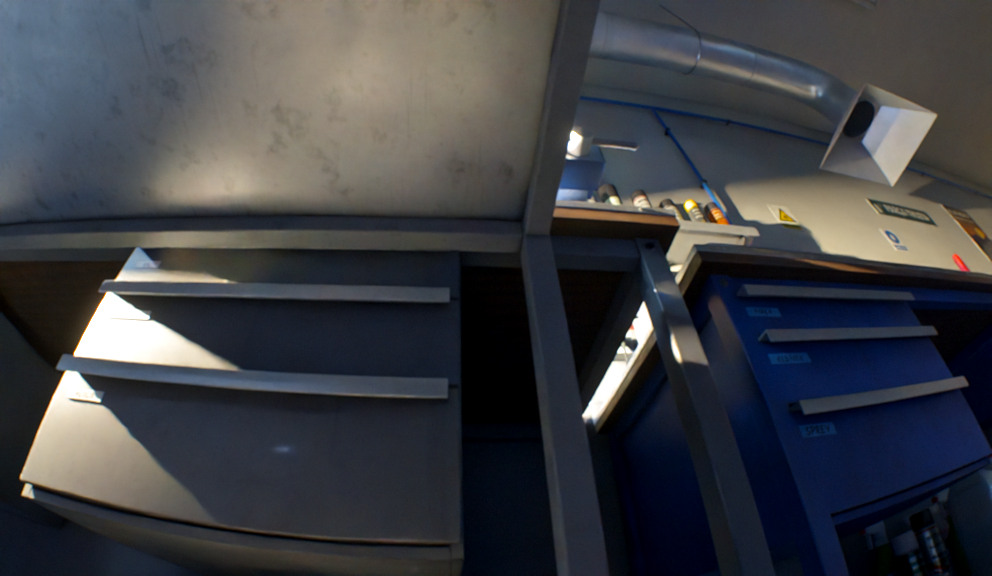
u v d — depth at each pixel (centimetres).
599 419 112.6
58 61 30.6
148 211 47.4
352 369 45.0
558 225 62.4
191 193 46.4
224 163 44.1
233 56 35.3
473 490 101.8
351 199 49.8
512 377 92.8
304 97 39.7
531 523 97.6
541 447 111.3
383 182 48.4
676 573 74.0
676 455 80.1
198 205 47.8
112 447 34.3
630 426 103.0
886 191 254.0
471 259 60.9
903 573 70.0
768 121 294.4
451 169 47.9
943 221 244.8
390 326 49.3
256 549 33.2
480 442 110.5
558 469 33.5
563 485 32.7
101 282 63.4
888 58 253.4
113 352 41.4
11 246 44.1
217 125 40.5
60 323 71.0
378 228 50.3
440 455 40.0
